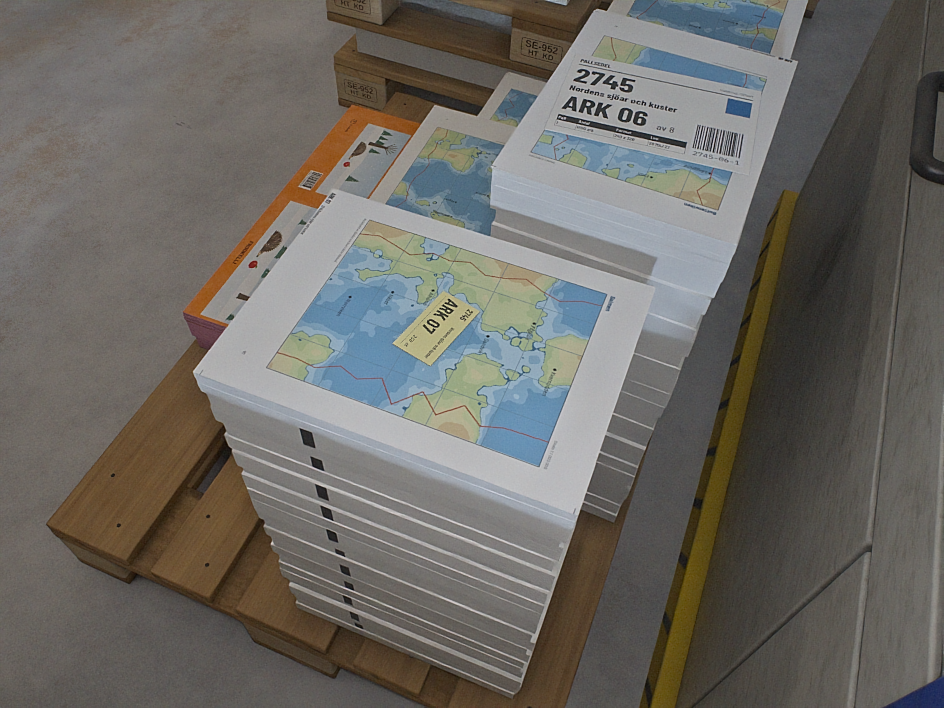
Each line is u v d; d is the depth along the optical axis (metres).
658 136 0.804
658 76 0.868
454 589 0.794
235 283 1.327
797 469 0.854
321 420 0.615
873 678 0.482
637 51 0.898
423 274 0.711
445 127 1.281
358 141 1.565
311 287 0.697
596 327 0.681
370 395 0.630
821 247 1.189
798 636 0.652
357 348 0.658
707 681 0.925
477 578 0.752
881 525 0.557
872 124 1.129
